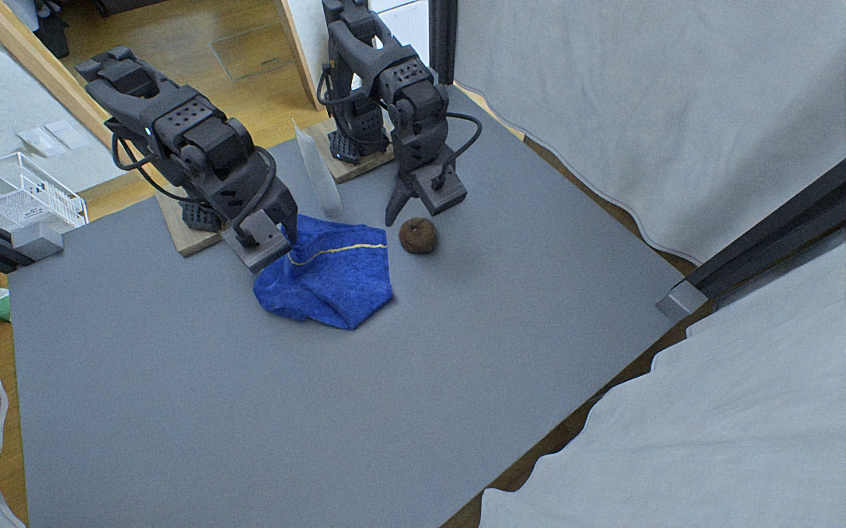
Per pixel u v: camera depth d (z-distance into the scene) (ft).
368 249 1.719
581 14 1.542
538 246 1.774
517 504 0.817
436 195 1.152
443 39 2.157
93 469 1.291
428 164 1.341
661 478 0.557
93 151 4.918
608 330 1.548
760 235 1.209
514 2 1.747
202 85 6.790
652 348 2.411
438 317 1.584
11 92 4.057
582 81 1.714
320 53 5.662
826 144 1.116
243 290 1.659
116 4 8.100
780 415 0.496
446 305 1.614
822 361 0.525
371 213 1.888
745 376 0.663
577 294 1.638
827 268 0.980
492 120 2.268
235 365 1.481
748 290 1.413
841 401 0.429
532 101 2.012
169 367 1.478
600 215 1.872
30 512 1.226
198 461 1.302
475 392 1.420
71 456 1.313
